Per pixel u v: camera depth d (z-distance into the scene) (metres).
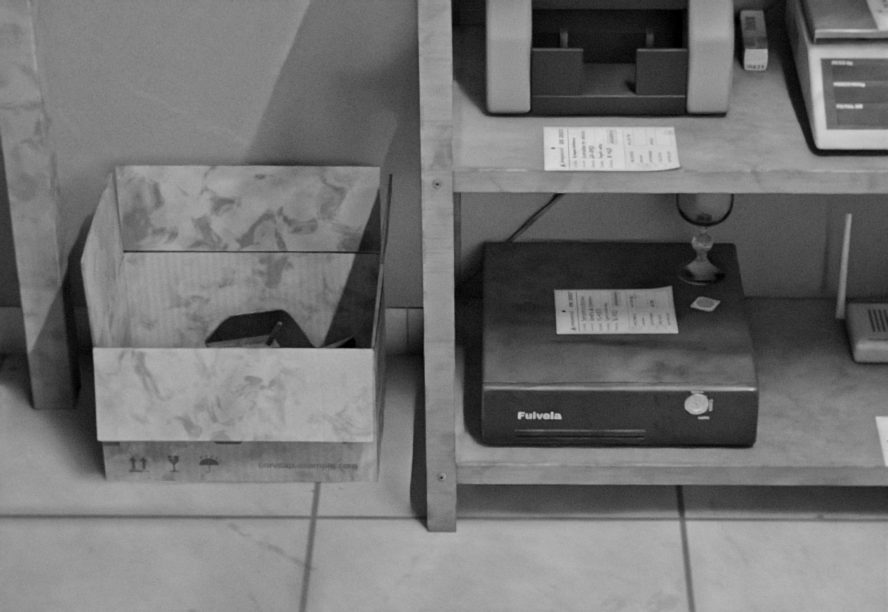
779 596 2.704
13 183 2.873
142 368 2.810
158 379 2.814
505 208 3.044
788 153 2.586
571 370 2.775
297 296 3.043
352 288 3.034
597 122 2.655
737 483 2.773
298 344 3.019
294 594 2.713
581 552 2.778
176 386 2.816
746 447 2.792
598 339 2.835
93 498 2.879
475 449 2.792
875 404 2.870
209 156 3.011
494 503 2.865
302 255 3.012
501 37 2.618
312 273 3.025
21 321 3.141
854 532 2.809
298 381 2.811
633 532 2.812
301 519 2.839
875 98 2.586
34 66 2.789
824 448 2.789
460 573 2.745
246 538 2.806
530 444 2.800
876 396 2.886
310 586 2.725
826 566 2.752
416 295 3.116
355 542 2.798
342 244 3.000
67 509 2.859
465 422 2.841
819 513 2.843
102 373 2.813
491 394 2.750
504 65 2.631
